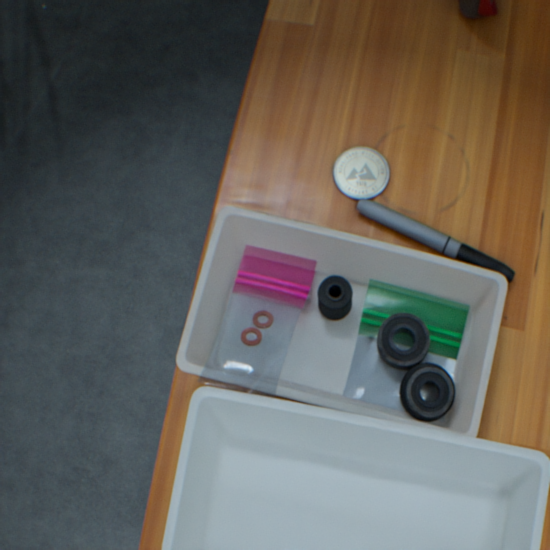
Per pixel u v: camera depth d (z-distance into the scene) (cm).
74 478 164.7
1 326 167.8
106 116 172.7
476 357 67.2
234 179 71.5
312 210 71.2
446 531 58.7
